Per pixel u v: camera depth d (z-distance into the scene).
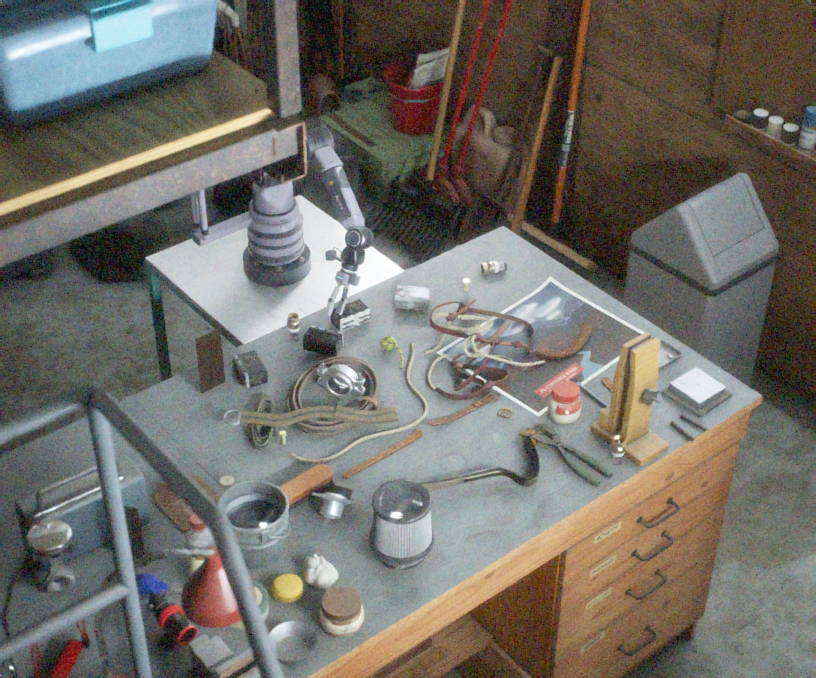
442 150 5.969
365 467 3.295
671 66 4.880
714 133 4.843
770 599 4.246
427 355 3.638
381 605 2.965
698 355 3.655
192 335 5.233
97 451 1.905
